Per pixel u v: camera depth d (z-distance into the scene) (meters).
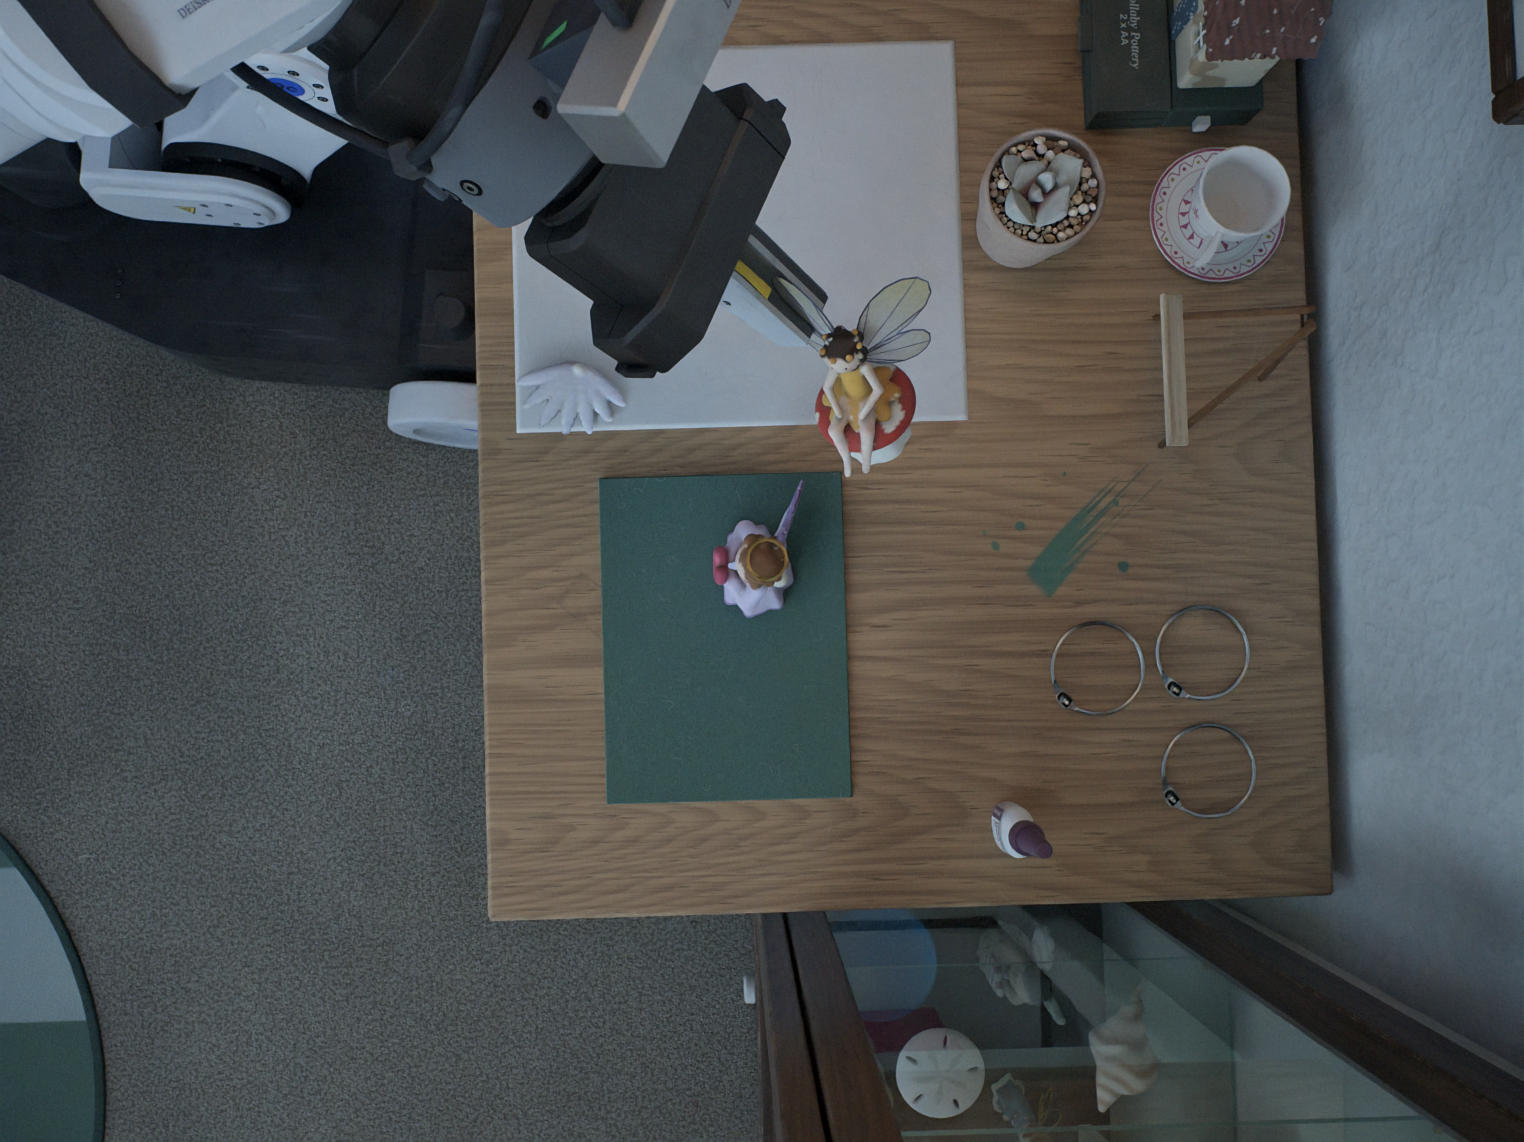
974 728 0.675
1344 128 0.664
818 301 0.485
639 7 0.298
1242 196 0.670
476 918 1.423
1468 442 0.562
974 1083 0.782
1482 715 0.557
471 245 1.257
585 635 0.676
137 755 1.428
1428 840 0.604
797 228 0.684
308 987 1.419
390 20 0.341
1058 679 0.676
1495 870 0.551
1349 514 0.671
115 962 1.420
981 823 0.673
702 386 0.681
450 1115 1.415
